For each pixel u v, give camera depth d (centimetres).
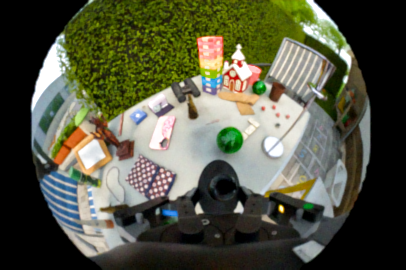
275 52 148.6
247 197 8.3
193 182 26.8
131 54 57.7
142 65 70.2
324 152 77.8
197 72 107.0
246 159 29.1
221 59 37.9
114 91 65.6
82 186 78.0
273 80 188.1
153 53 64.3
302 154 86.6
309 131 103.0
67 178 27.1
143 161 30.5
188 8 44.7
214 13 57.1
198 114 41.7
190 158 31.3
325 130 96.8
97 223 11.0
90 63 38.3
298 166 80.1
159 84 92.9
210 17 62.8
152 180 26.3
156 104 44.2
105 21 21.8
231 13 60.1
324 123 105.1
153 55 65.5
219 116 40.5
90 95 54.0
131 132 40.3
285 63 71.5
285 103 42.5
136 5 27.1
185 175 28.2
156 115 43.7
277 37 108.8
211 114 41.6
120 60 52.5
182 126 39.3
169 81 90.3
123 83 70.1
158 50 64.3
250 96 45.2
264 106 39.8
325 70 6.4
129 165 31.0
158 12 38.7
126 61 56.1
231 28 73.2
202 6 47.8
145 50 59.9
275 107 39.1
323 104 138.9
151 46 62.5
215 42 29.3
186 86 48.4
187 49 81.3
